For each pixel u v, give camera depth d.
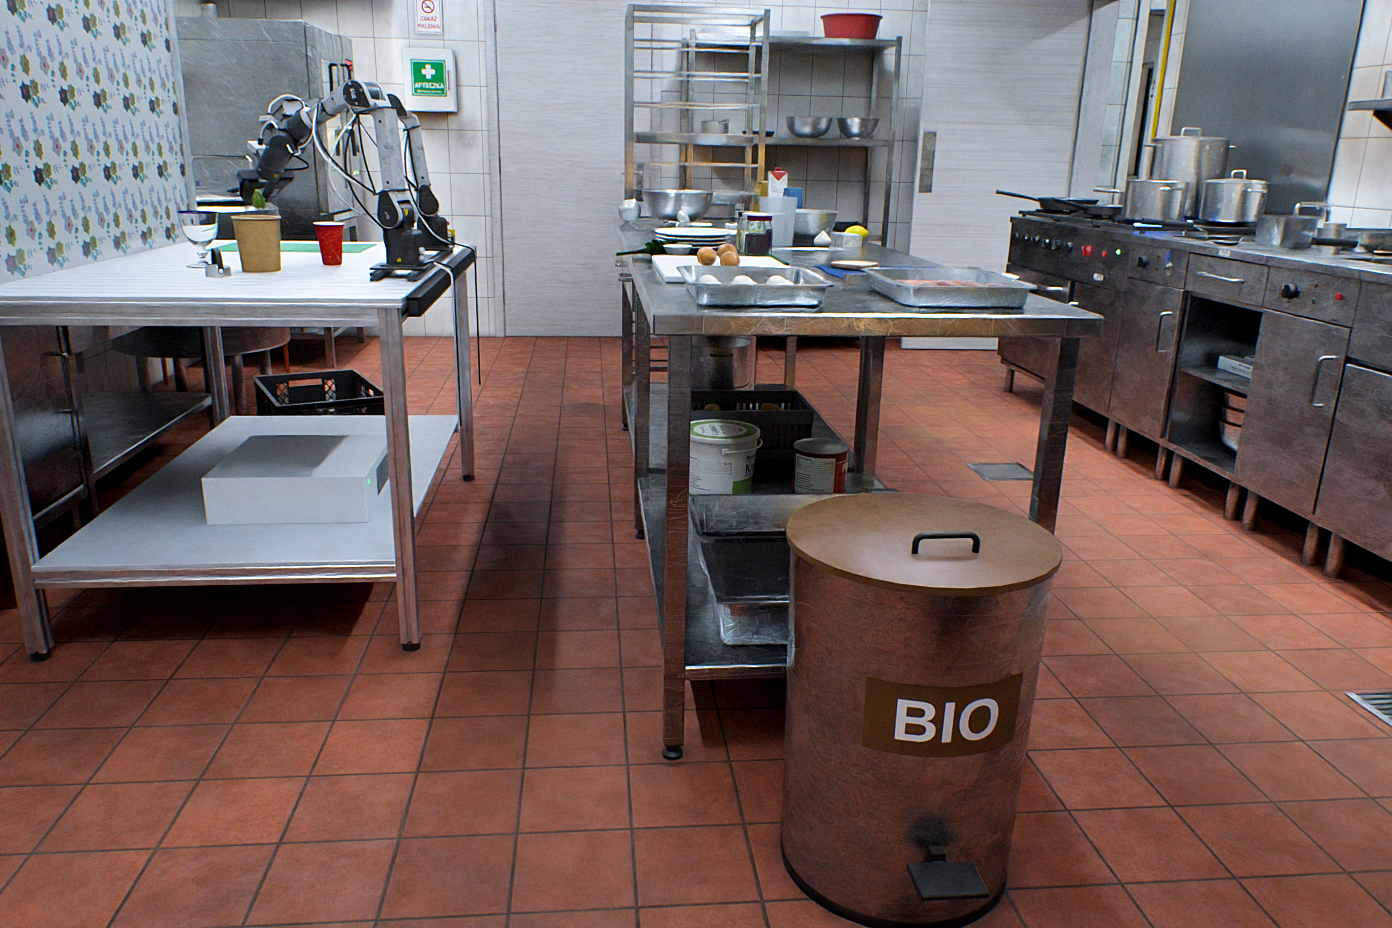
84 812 1.833
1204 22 4.797
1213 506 3.619
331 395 4.357
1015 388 5.437
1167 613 2.746
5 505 2.248
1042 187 6.221
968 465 4.028
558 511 3.422
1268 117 4.352
